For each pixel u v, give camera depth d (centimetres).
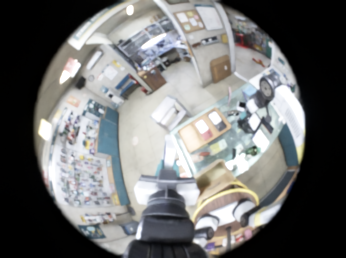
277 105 7.8
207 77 158.6
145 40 190.4
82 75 171.1
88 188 105.2
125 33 133.5
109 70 232.8
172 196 9.4
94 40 47.3
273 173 48.0
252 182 72.3
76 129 149.5
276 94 6.8
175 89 223.1
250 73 123.3
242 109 45.7
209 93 169.4
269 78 7.1
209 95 167.9
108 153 202.2
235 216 19.8
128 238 59.5
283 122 21.0
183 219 6.2
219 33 64.3
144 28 139.4
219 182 32.4
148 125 222.0
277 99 7.0
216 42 84.5
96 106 238.1
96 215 62.3
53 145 54.0
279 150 52.8
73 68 52.4
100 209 91.3
